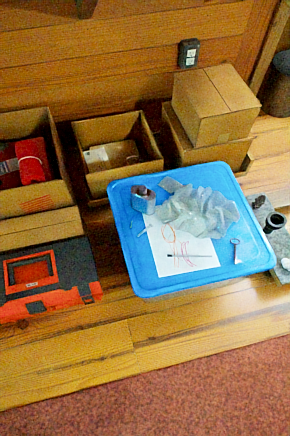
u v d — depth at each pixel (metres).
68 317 1.279
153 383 1.159
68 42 1.201
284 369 1.185
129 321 1.273
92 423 1.096
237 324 1.271
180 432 1.085
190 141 1.320
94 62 1.302
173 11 1.192
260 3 1.247
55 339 1.237
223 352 1.213
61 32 1.161
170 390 1.148
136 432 1.084
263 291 1.338
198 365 1.190
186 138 1.328
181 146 1.307
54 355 1.208
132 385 1.155
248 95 1.207
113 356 1.208
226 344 1.233
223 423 1.099
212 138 1.270
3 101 1.364
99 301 1.312
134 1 1.126
